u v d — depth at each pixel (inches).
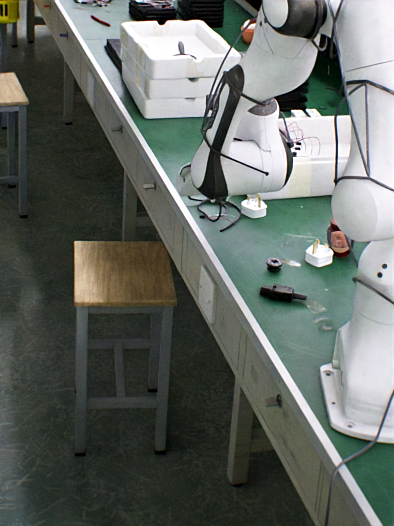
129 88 112.80
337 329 72.30
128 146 106.38
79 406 101.08
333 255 82.14
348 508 58.16
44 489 98.85
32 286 132.48
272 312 73.79
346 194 58.51
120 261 103.37
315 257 80.06
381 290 62.01
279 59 67.46
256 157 73.05
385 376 61.95
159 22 136.27
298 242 83.77
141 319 127.08
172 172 94.64
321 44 130.97
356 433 61.50
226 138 70.94
